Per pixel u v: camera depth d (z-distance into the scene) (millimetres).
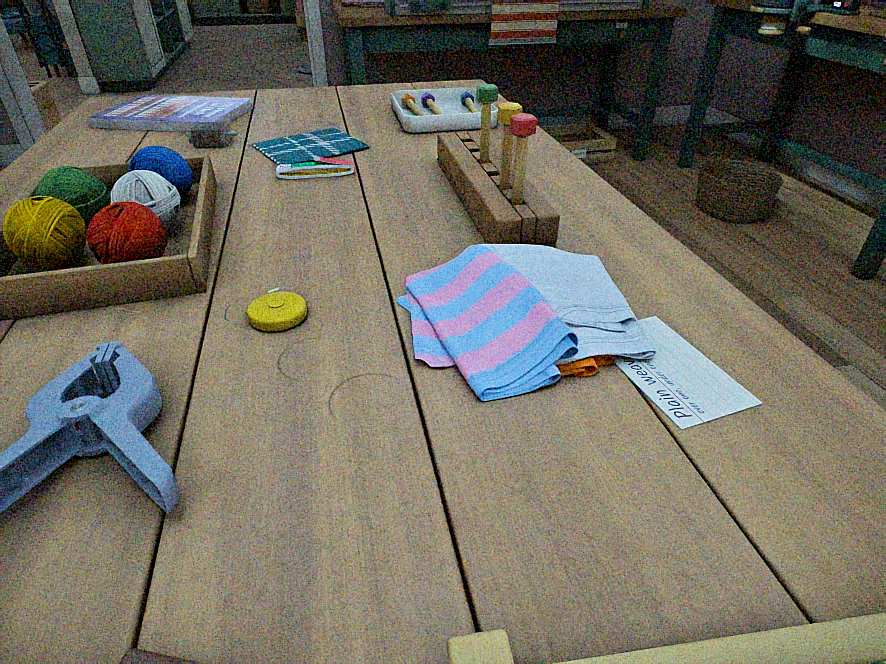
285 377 449
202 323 511
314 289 558
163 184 613
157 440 394
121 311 526
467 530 336
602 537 332
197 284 545
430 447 395
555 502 352
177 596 303
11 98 2779
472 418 412
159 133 976
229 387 440
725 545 328
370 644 283
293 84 4526
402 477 368
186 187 697
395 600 301
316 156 803
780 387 440
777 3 2002
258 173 819
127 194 595
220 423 408
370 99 1168
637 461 379
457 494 357
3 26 2730
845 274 2068
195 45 5988
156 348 480
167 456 382
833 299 1929
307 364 463
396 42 2501
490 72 3198
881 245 1952
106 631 288
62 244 552
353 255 616
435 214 703
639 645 282
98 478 367
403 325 508
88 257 599
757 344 486
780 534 334
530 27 2512
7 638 285
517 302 484
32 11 4029
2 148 2897
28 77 4720
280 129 996
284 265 597
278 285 564
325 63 2984
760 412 418
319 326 507
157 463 331
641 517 343
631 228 672
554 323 450
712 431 402
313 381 446
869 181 2304
